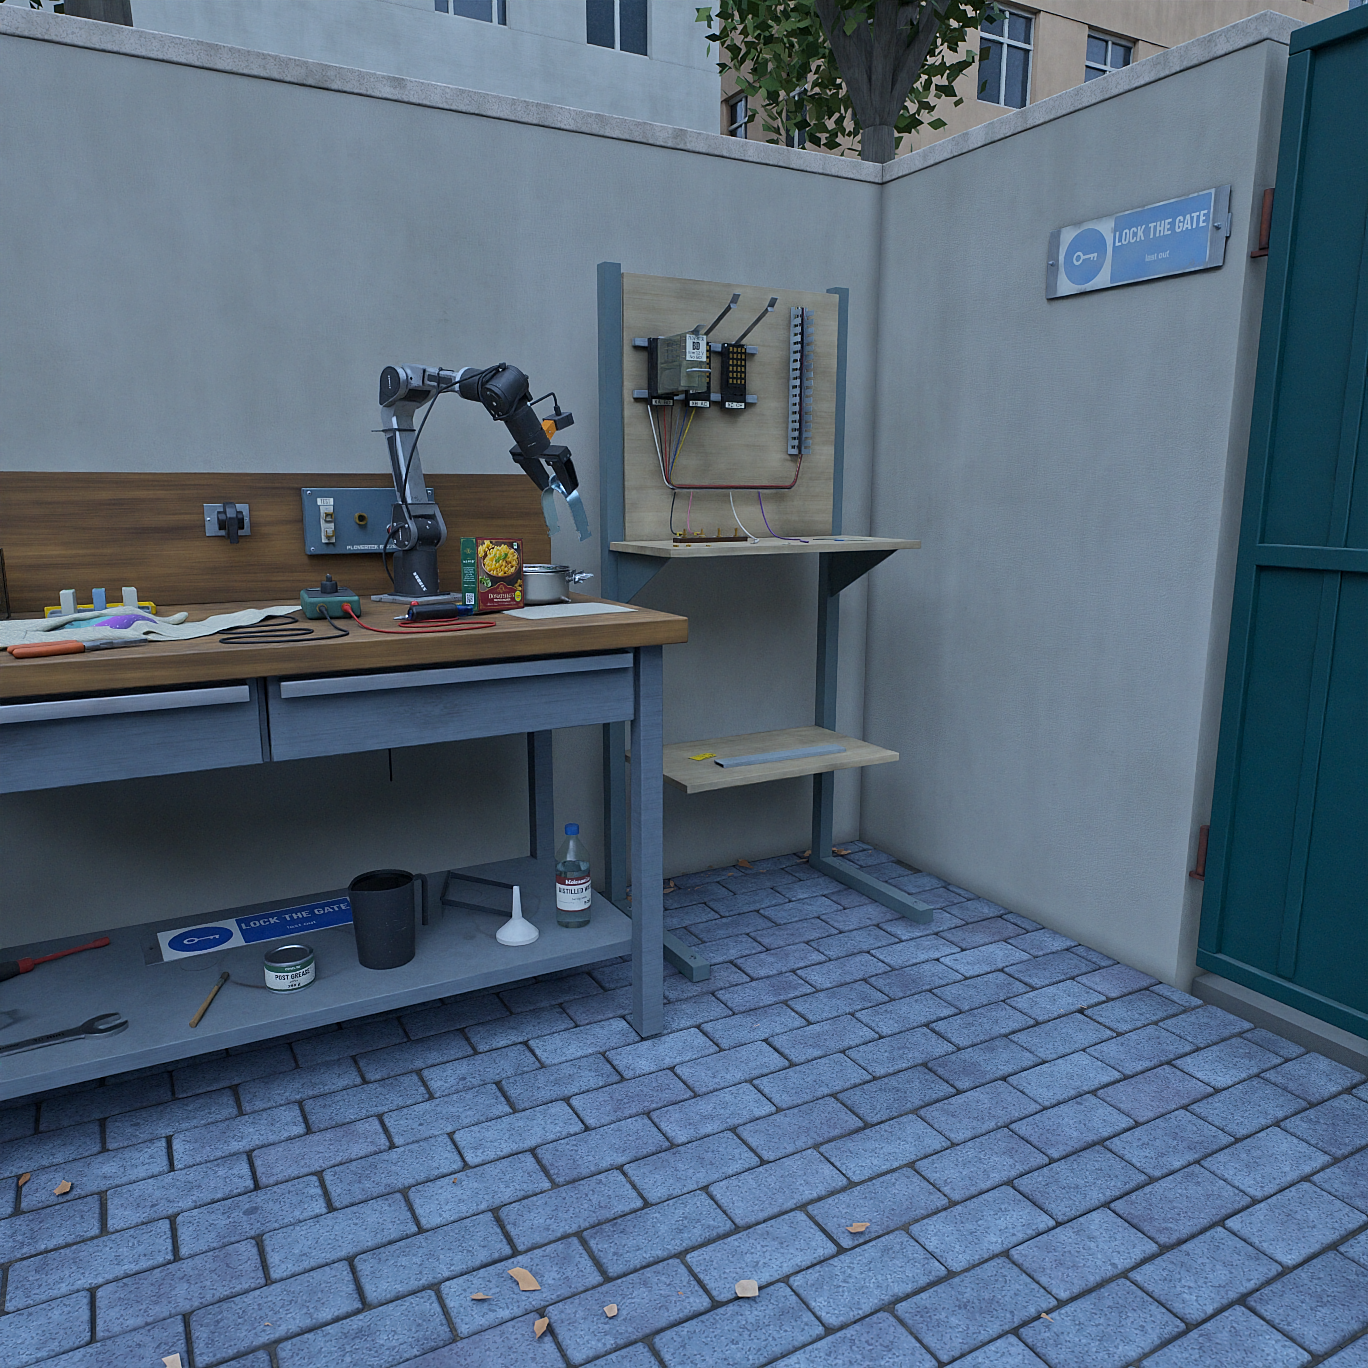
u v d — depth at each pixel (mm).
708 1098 1796
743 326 2441
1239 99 1910
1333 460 1841
